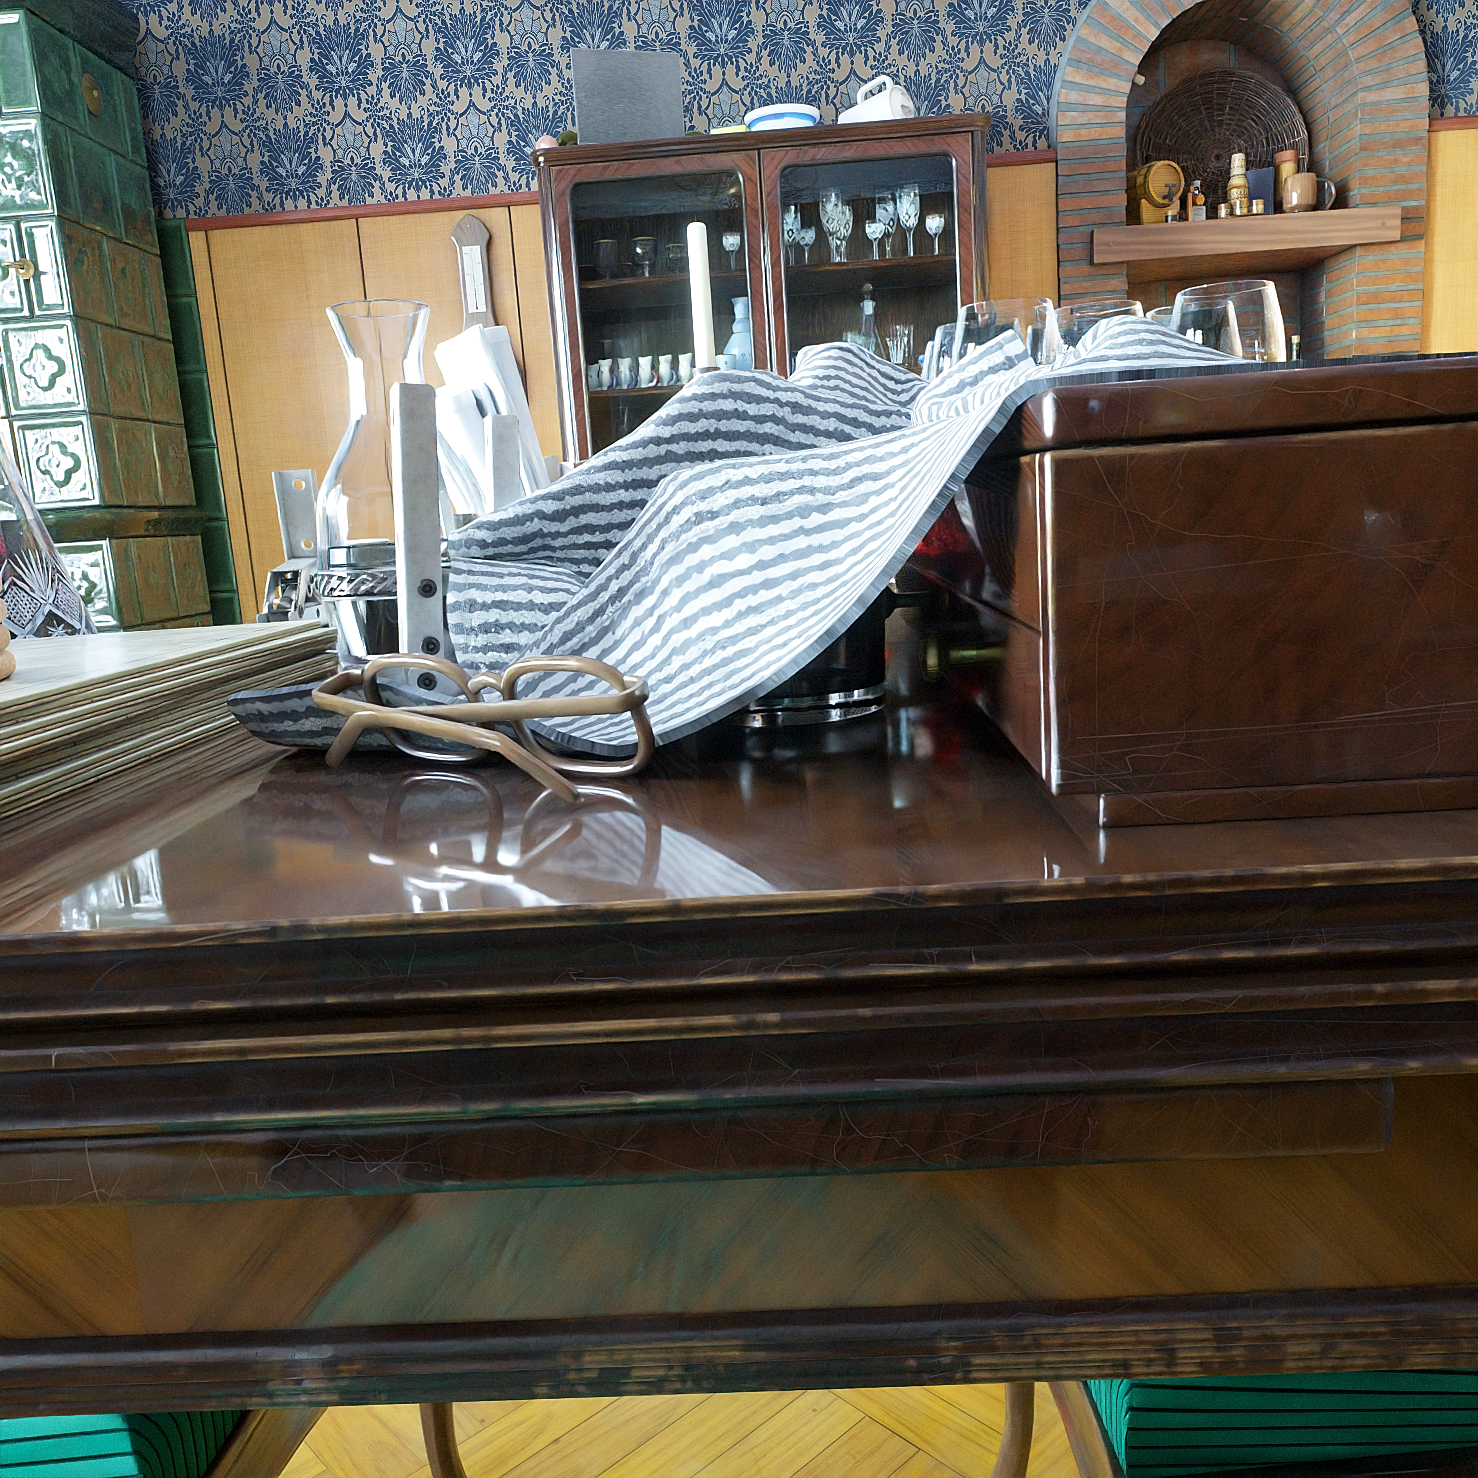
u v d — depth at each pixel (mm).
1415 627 280
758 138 3315
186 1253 341
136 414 3556
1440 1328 324
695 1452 1140
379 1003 271
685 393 600
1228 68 3978
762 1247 335
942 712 464
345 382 3925
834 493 411
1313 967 270
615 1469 1126
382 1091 278
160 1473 541
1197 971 270
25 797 400
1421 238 3719
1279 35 3832
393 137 3802
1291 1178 326
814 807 332
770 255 3375
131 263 3590
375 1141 285
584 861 294
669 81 3432
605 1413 1197
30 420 3321
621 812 341
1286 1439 536
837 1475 1102
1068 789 291
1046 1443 1122
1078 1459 614
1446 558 277
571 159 3348
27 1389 343
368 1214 337
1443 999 258
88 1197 290
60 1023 280
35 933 267
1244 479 276
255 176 3837
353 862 308
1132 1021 265
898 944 268
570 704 354
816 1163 282
